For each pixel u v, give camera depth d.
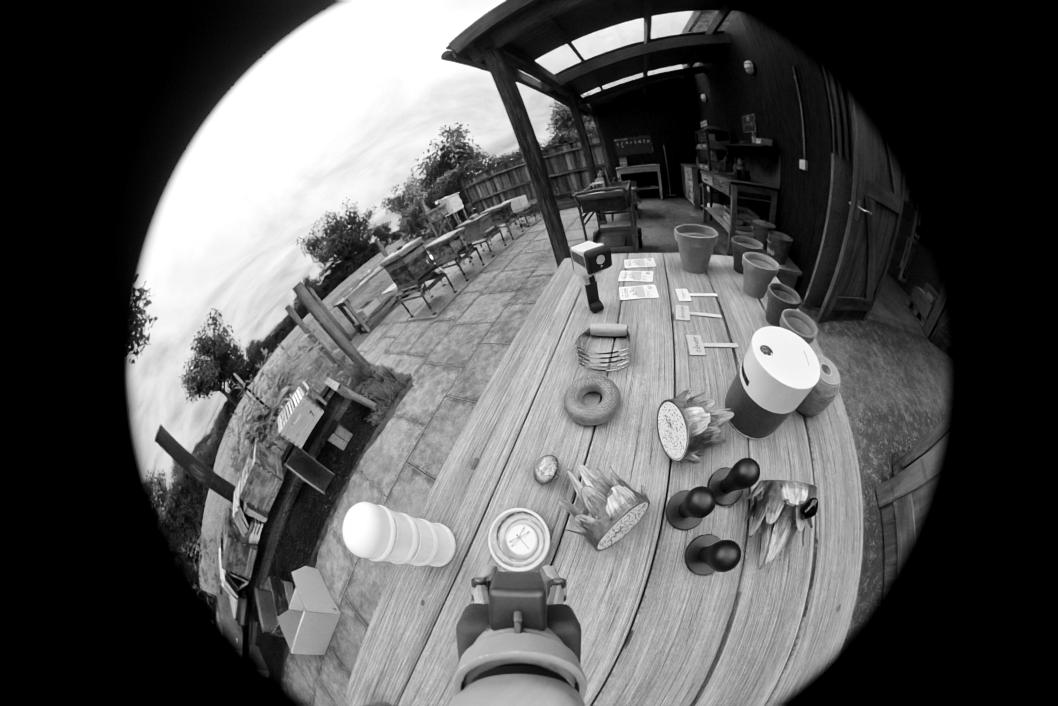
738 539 0.189
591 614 0.192
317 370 3.518
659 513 0.261
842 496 0.123
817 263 0.889
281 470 1.125
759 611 0.102
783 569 0.124
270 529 0.842
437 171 11.120
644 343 0.477
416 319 3.059
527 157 1.320
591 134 4.679
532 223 5.004
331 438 1.575
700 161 2.487
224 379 12.965
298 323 2.246
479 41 0.520
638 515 0.238
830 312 0.901
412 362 2.269
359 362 2.496
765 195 1.269
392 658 0.144
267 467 0.953
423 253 2.646
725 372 0.363
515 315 2.219
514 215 4.340
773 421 0.221
